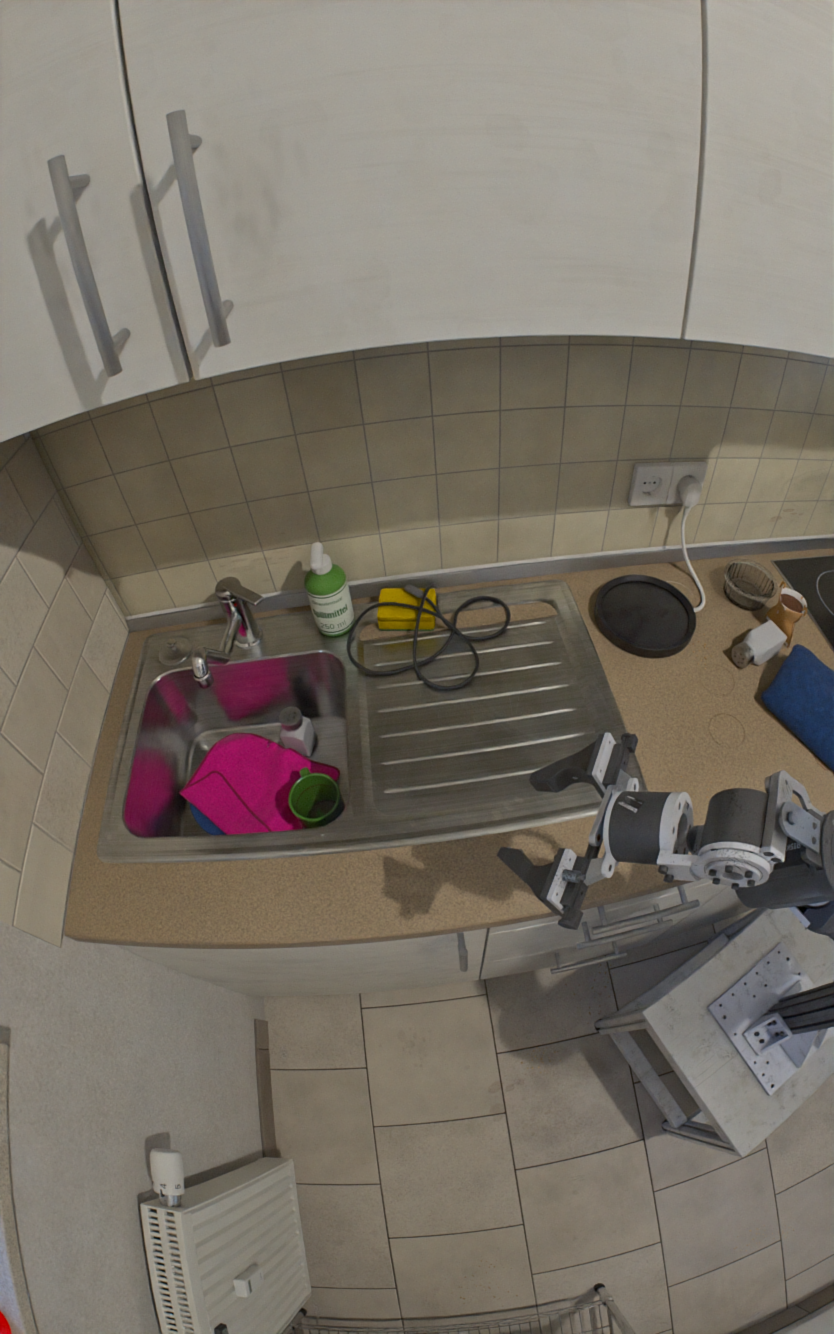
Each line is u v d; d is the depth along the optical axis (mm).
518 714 802
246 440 735
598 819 390
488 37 198
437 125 249
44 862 589
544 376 715
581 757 460
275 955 744
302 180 269
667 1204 800
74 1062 495
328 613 874
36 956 511
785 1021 705
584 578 981
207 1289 363
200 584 921
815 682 718
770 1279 529
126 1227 391
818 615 880
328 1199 890
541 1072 1117
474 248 320
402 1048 1187
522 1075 1117
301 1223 834
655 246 320
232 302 326
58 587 731
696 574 975
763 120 227
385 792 731
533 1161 949
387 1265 751
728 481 879
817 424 789
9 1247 170
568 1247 758
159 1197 450
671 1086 1037
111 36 150
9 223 231
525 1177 919
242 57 191
